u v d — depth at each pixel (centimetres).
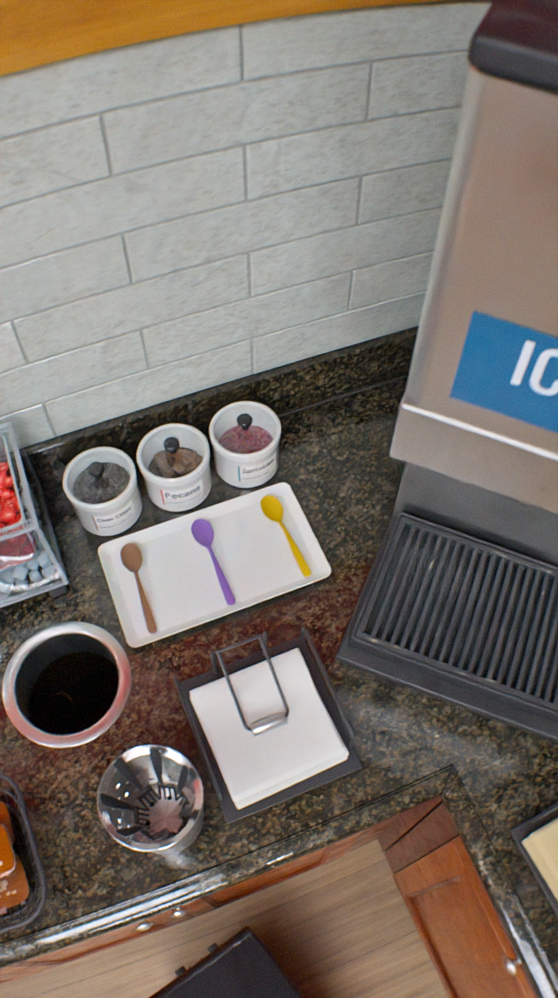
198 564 106.5
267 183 84.4
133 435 110.6
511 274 49.7
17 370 92.9
